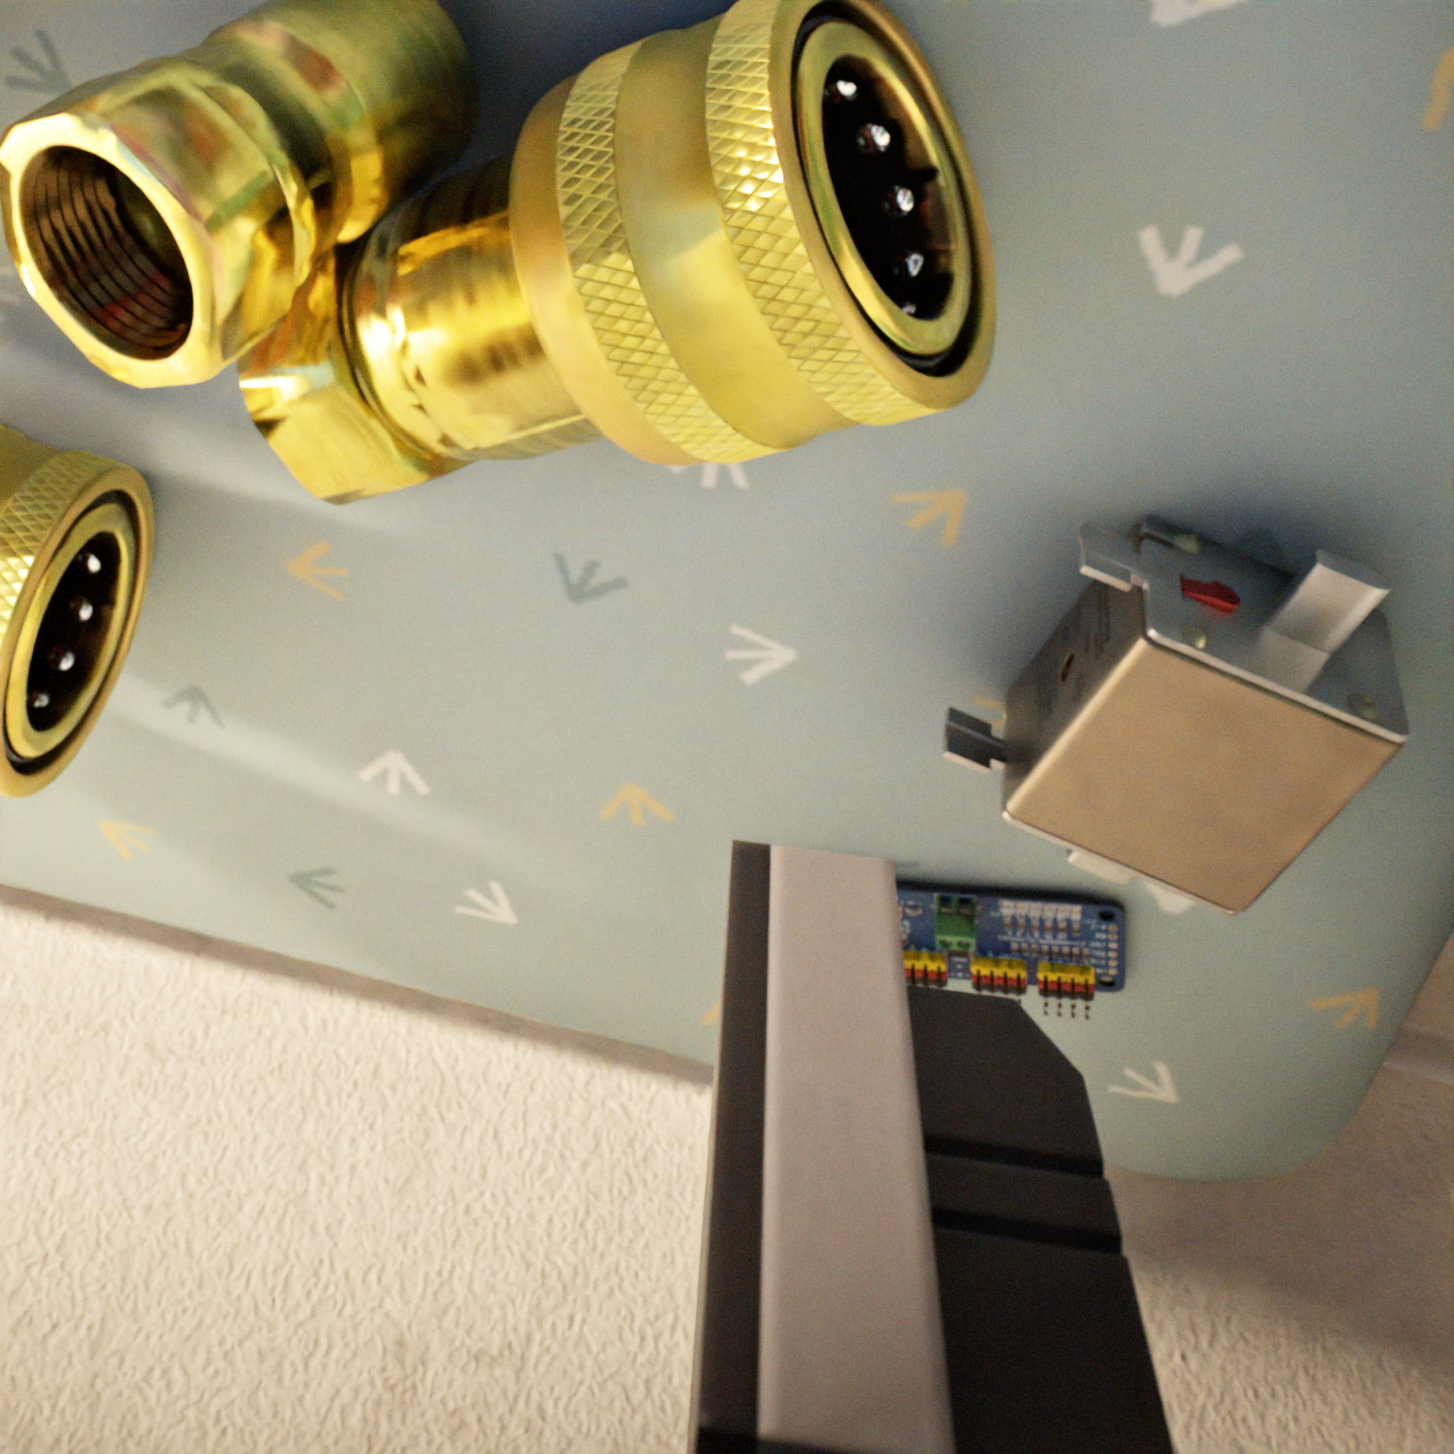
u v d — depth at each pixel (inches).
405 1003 19.51
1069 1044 16.41
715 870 16.34
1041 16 11.70
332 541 15.42
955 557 14.00
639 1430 16.38
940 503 13.78
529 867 16.89
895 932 3.09
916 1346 2.21
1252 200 12.00
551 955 17.45
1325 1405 16.79
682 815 16.09
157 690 16.86
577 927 17.16
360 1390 16.54
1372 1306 17.50
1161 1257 17.77
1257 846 13.21
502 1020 19.41
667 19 12.32
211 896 18.20
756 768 15.60
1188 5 11.45
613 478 14.38
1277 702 12.52
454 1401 16.50
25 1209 17.66
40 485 14.05
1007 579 13.99
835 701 15.01
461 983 17.98
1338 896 14.81
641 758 15.86
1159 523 13.36
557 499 14.62
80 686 15.18
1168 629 12.56
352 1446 16.18
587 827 16.45
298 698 16.48
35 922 20.07
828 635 14.68
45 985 19.49
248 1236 17.55
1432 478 12.71
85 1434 16.16
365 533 15.28
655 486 14.33
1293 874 14.81
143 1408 16.35
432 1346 16.86
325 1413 16.38
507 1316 17.09
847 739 15.19
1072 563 13.78
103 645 15.34
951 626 14.34
